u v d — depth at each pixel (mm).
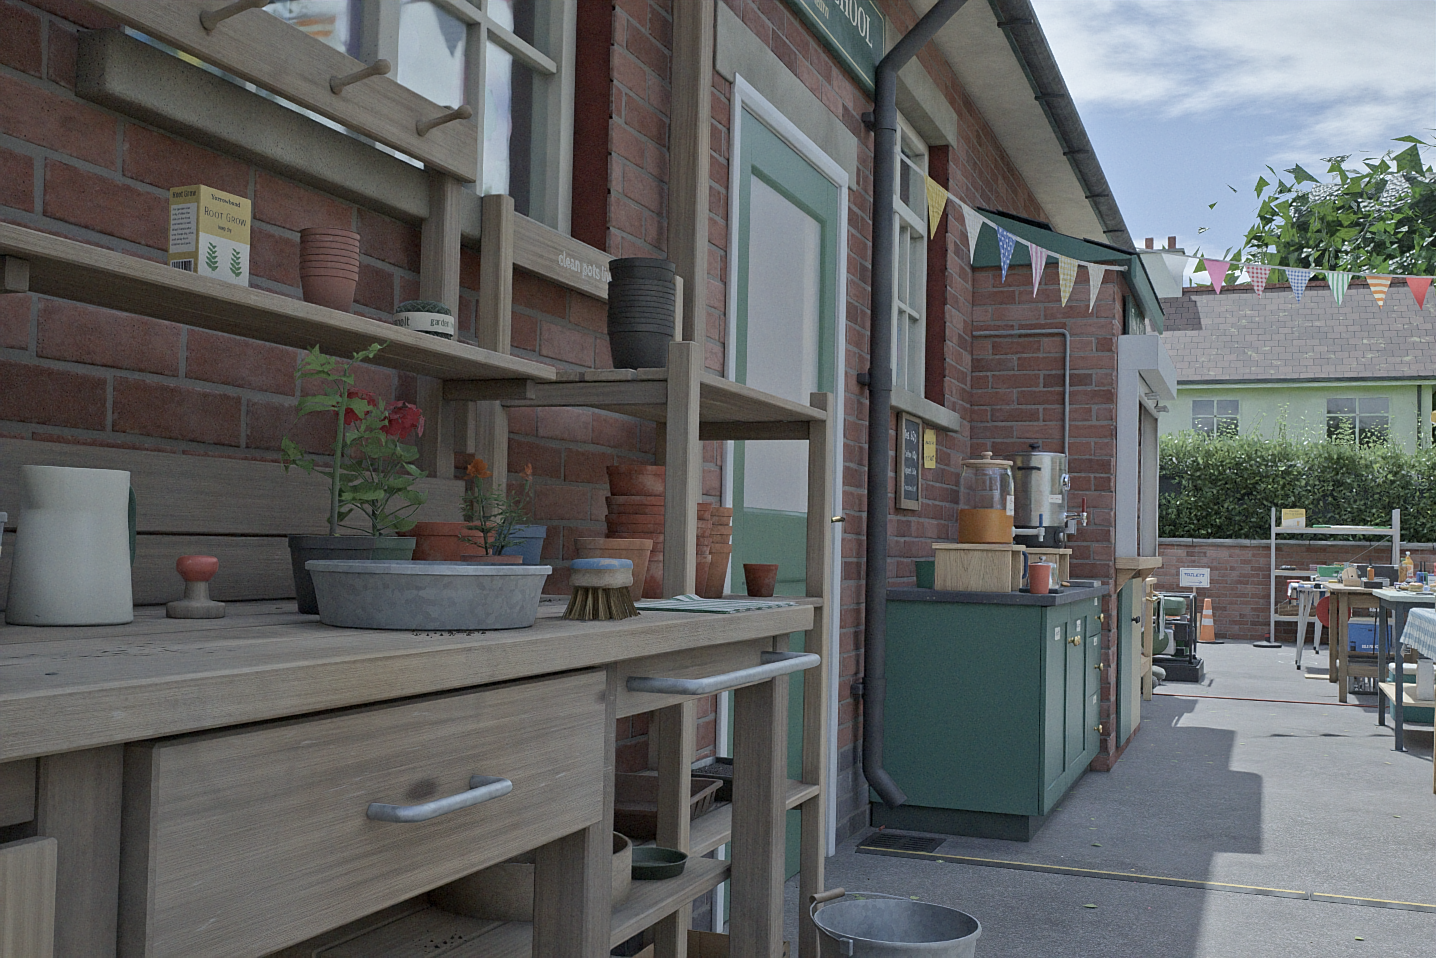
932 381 5855
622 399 2196
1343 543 15329
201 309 1508
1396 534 14669
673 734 2133
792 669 1730
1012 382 6254
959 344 6079
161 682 807
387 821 1011
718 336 3423
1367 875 4198
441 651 1080
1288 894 3913
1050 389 6195
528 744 1234
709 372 3370
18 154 1503
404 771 1056
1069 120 6412
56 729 737
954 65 5857
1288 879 4123
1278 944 3432
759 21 3674
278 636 1146
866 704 4537
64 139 1559
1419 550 15054
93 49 1567
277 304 1519
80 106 1580
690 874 1890
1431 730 7774
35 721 724
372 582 1243
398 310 1905
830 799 4290
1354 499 15866
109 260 1298
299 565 1465
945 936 2641
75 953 788
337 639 1128
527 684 1231
